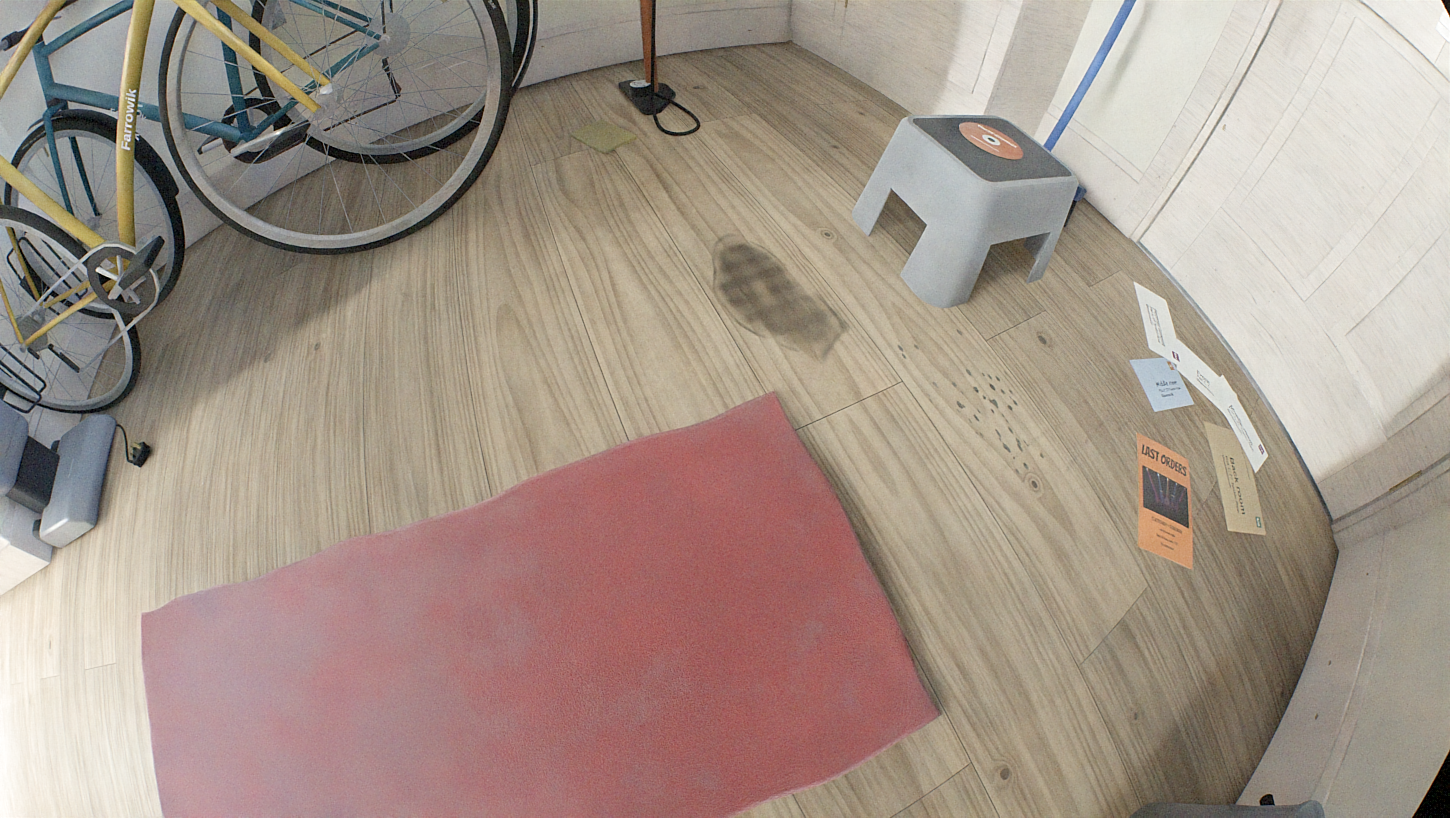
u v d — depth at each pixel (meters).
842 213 0.827
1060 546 0.487
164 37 0.455
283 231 0.645
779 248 0.768
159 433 0.554
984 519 0.514
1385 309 0.250
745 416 0.583
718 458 0.559
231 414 0.586
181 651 0.349
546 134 1.011
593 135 0.978
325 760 0.325
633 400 0.609
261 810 0.258
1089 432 0.575
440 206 0.796
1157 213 0.765
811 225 0.804
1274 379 0.564
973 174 0.551
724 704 0.409
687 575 0.484
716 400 0.609
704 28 1.279
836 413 0.599
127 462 0.510
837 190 0.869
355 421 0.586
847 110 1.086
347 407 0.599
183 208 0.826
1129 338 0.680
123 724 0.238
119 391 0.571
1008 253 0.787
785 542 0.503
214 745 0.288
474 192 0.884
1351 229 0.295
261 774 0.288
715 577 0.483
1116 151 0.796
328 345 0.666
